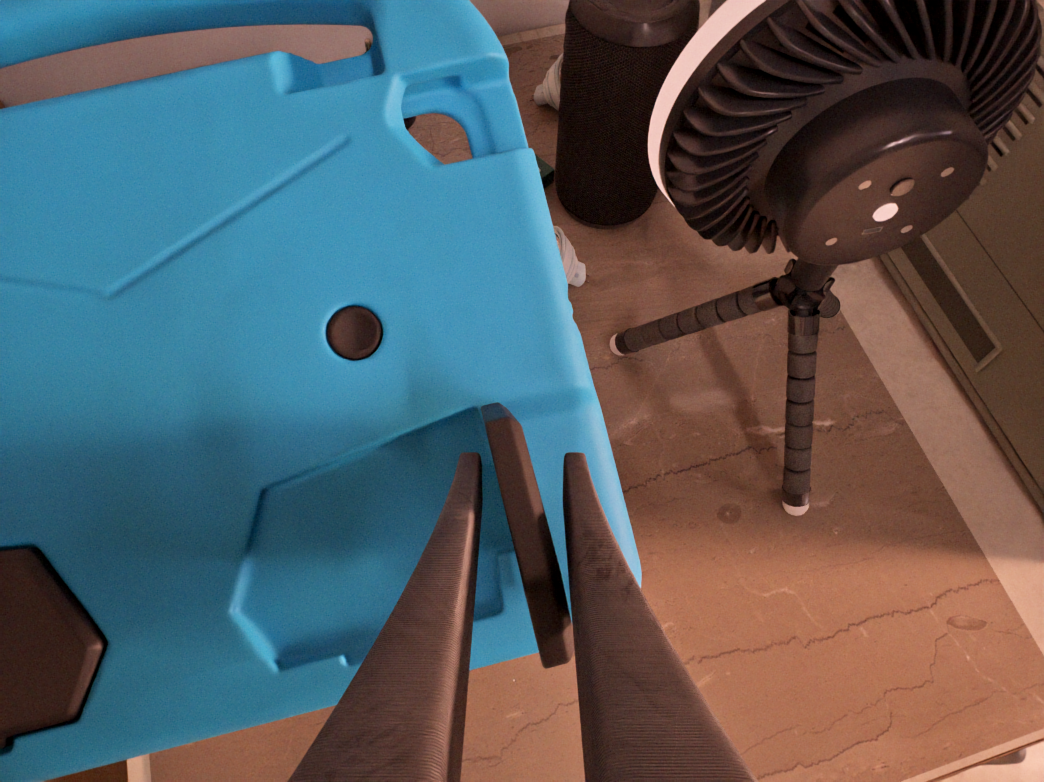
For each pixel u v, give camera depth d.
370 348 0.184
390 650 0.089
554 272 0.188
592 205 0.551
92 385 0.181
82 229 0.185
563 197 0.566
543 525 0.117
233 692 0.172
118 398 0.181
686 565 0.464
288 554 0.181
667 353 0.533
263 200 0.187
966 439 0.507
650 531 0.474
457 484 0.125
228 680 0.172
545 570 0.112
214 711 0.172
